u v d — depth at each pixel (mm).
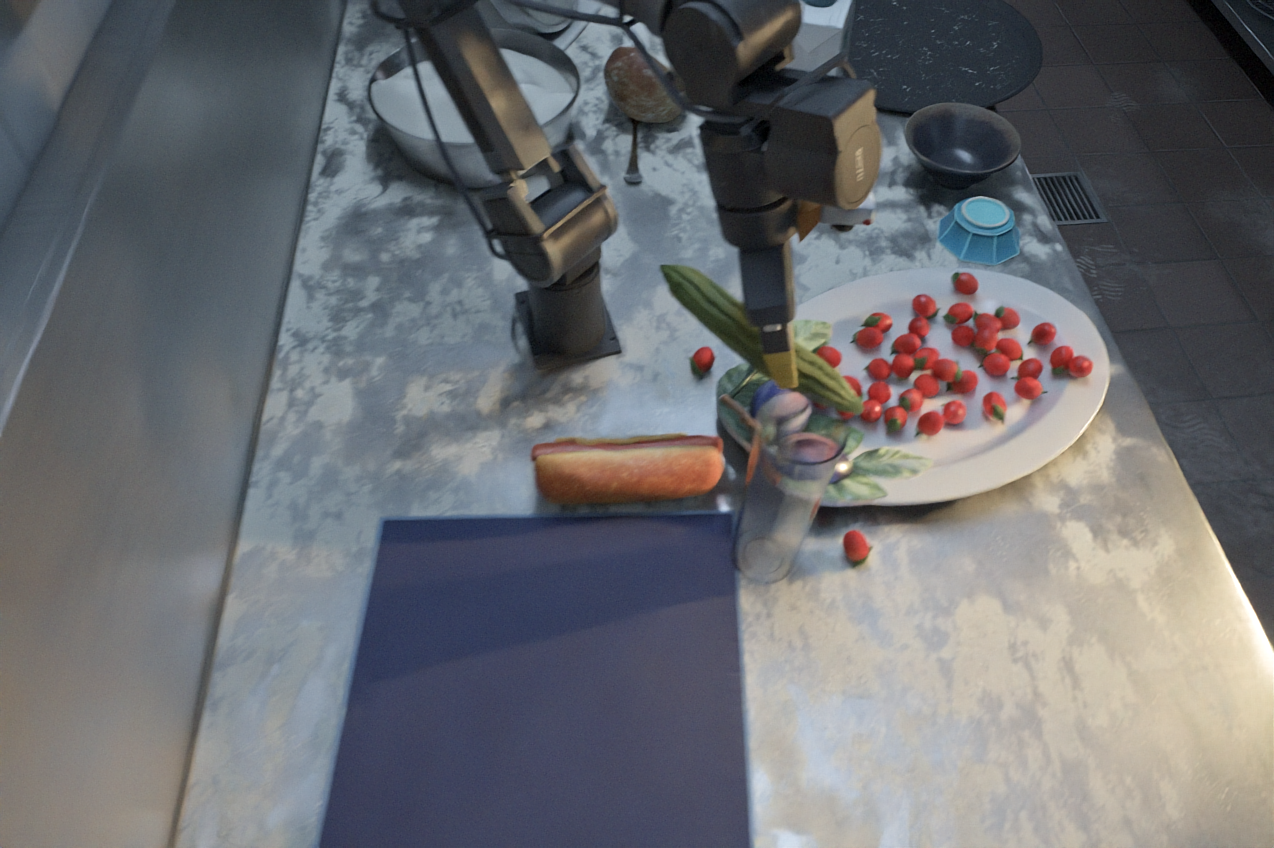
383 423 917
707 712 751
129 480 661
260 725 736
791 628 802
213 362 818
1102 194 2638
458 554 828
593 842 689
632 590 813
